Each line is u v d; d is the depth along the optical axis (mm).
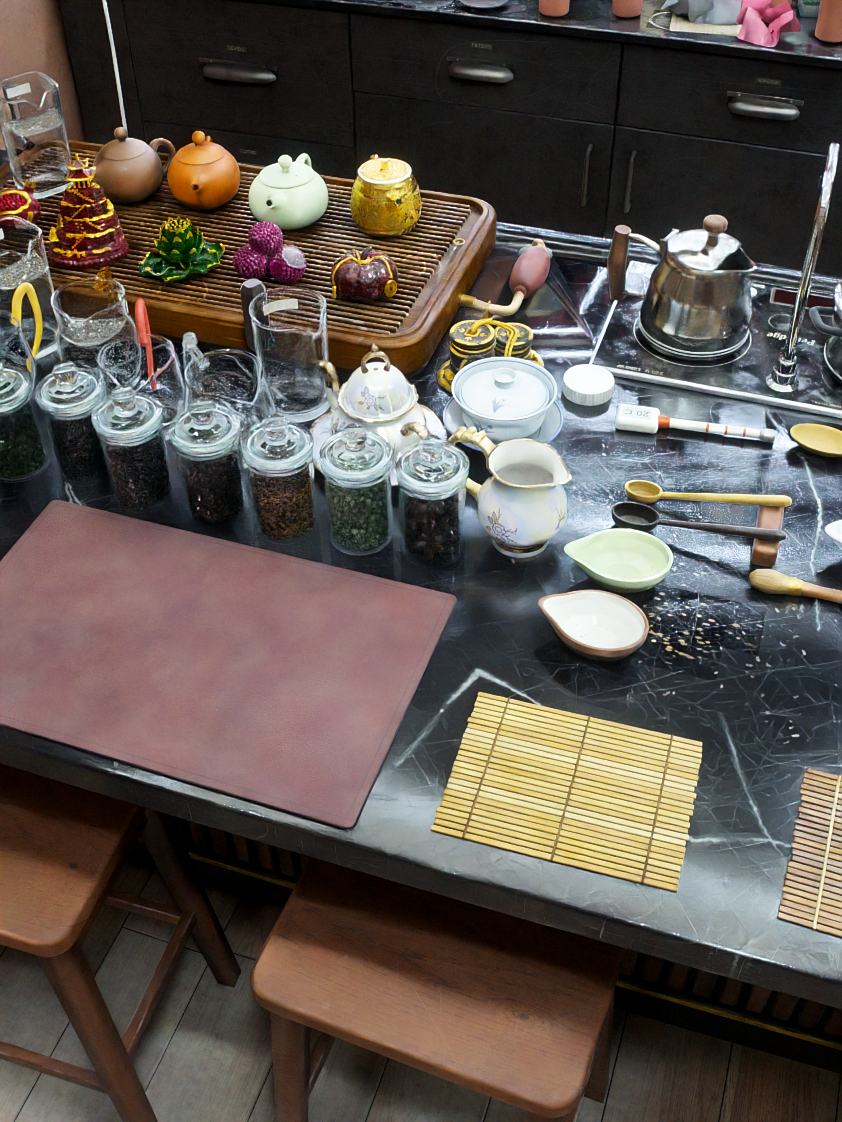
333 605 1146
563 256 1601
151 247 1535
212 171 1543
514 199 2657
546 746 1028
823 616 1131
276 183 1505
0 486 1283
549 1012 1150
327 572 1177
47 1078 1668
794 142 2370
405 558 1195
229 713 1055
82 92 2829
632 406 1340
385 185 1484
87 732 1042
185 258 1456
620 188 2558
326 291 1451
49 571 1184
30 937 1213
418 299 1440
